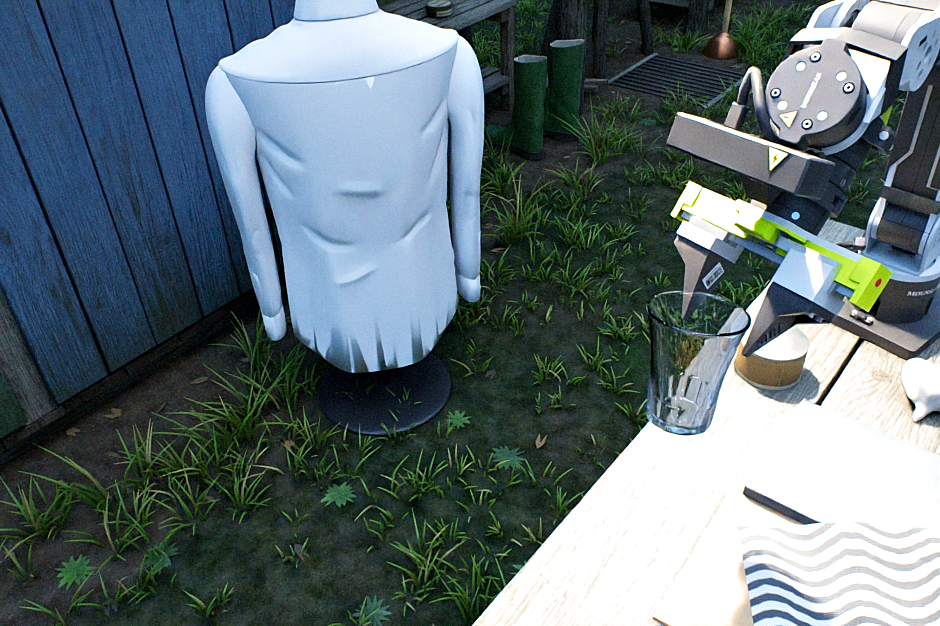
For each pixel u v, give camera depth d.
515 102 2.919
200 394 2.042
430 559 1.628
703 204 0.687
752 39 3.818
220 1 1.803
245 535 1.692
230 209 2.033
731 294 2.294
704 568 0.726
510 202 2.751
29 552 1.643
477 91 1.575
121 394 2.055
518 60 2.864
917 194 0.880
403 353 1.827
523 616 0.700
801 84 0.559
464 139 1.622
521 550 1.637
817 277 0.584
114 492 1.797
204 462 1.858
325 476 1.812
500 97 3.468
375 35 1.433
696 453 0.841
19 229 1.634
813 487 0.776
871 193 2.708
